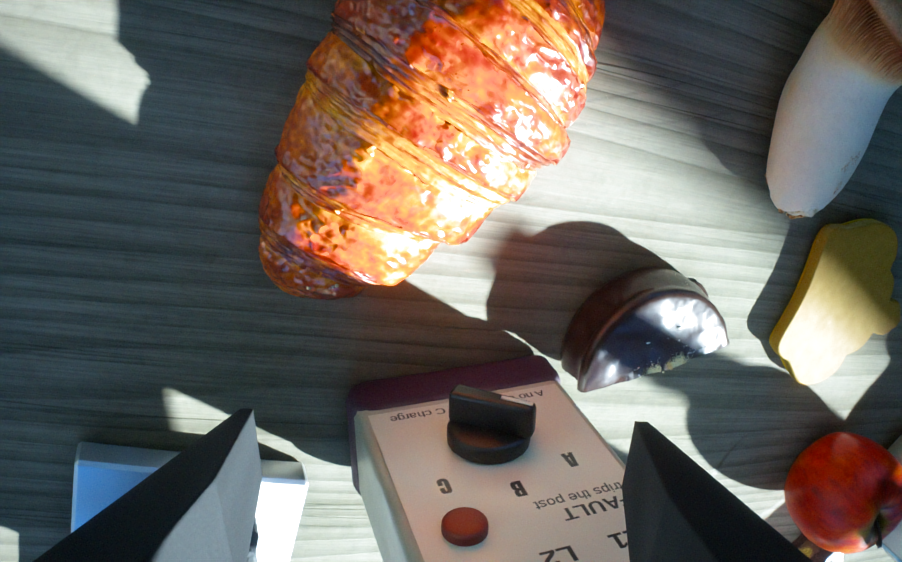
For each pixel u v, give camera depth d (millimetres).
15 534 279
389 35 197
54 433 267
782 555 60
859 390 399
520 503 233
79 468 260
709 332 308
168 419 279
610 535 219
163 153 240
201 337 270
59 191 234
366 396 285
